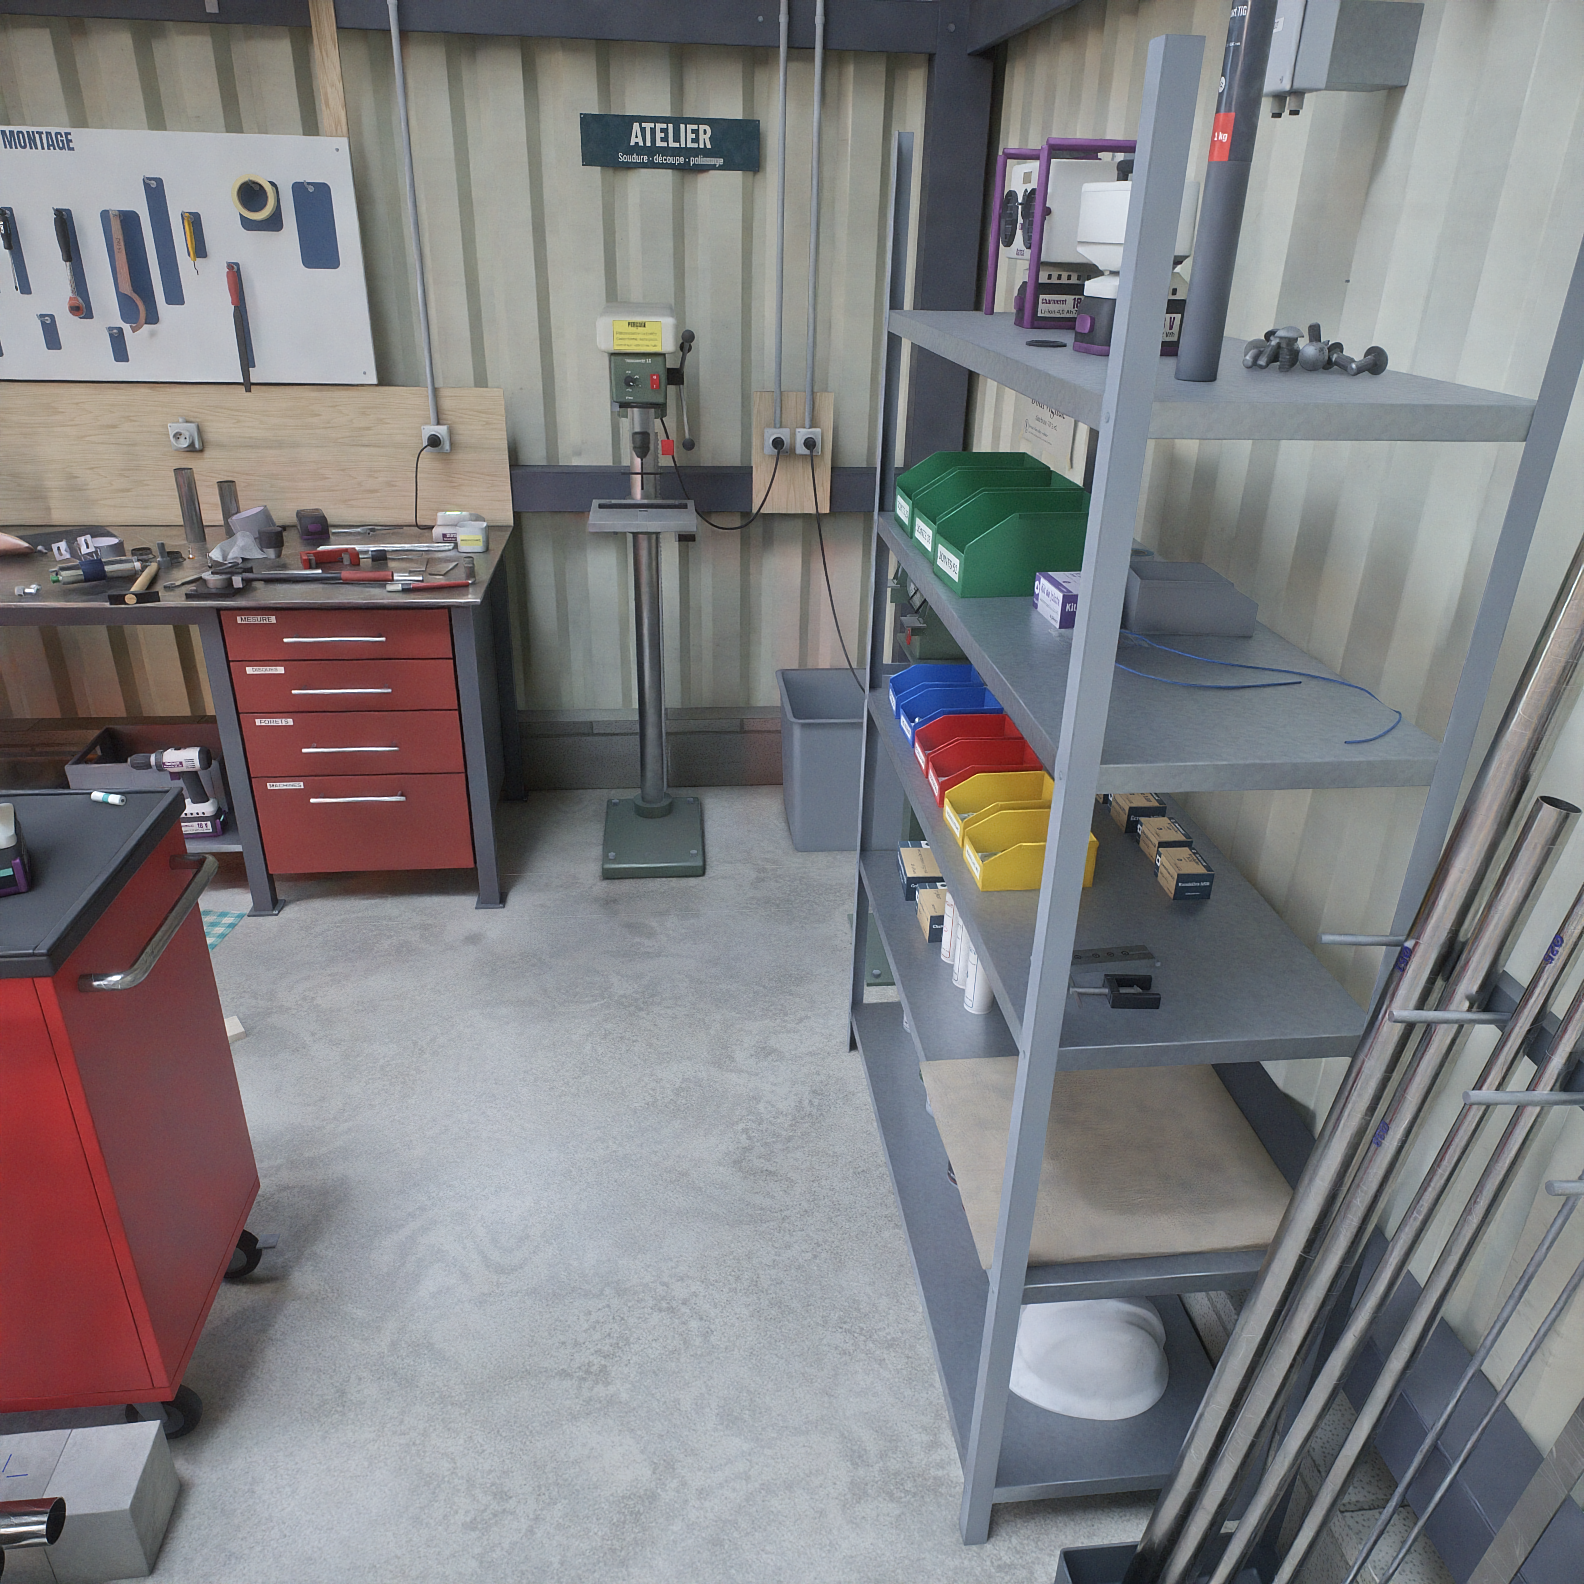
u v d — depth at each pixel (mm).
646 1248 2266
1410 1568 1507
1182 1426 1823
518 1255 2243
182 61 3172
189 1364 2014
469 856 3297
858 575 3972
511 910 3354
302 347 3365
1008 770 1938
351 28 3095
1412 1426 1415
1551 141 1336
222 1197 1982
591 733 3987
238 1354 2034
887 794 3636
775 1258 2252
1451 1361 1466
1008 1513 1816
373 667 3041
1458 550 1525
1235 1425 1448
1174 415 1089
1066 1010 1459
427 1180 2411
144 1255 1688
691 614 4009
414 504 3599
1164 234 1019
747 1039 2852
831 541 3924
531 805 3954
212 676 3006
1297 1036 1423
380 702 3082
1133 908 1683
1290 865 1951
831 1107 2640
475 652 3053
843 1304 2160
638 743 4021
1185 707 1392
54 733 3792
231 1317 2102
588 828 3815
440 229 3405
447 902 3384
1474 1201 1142
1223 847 2168
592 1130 2555
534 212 3421
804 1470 1871
